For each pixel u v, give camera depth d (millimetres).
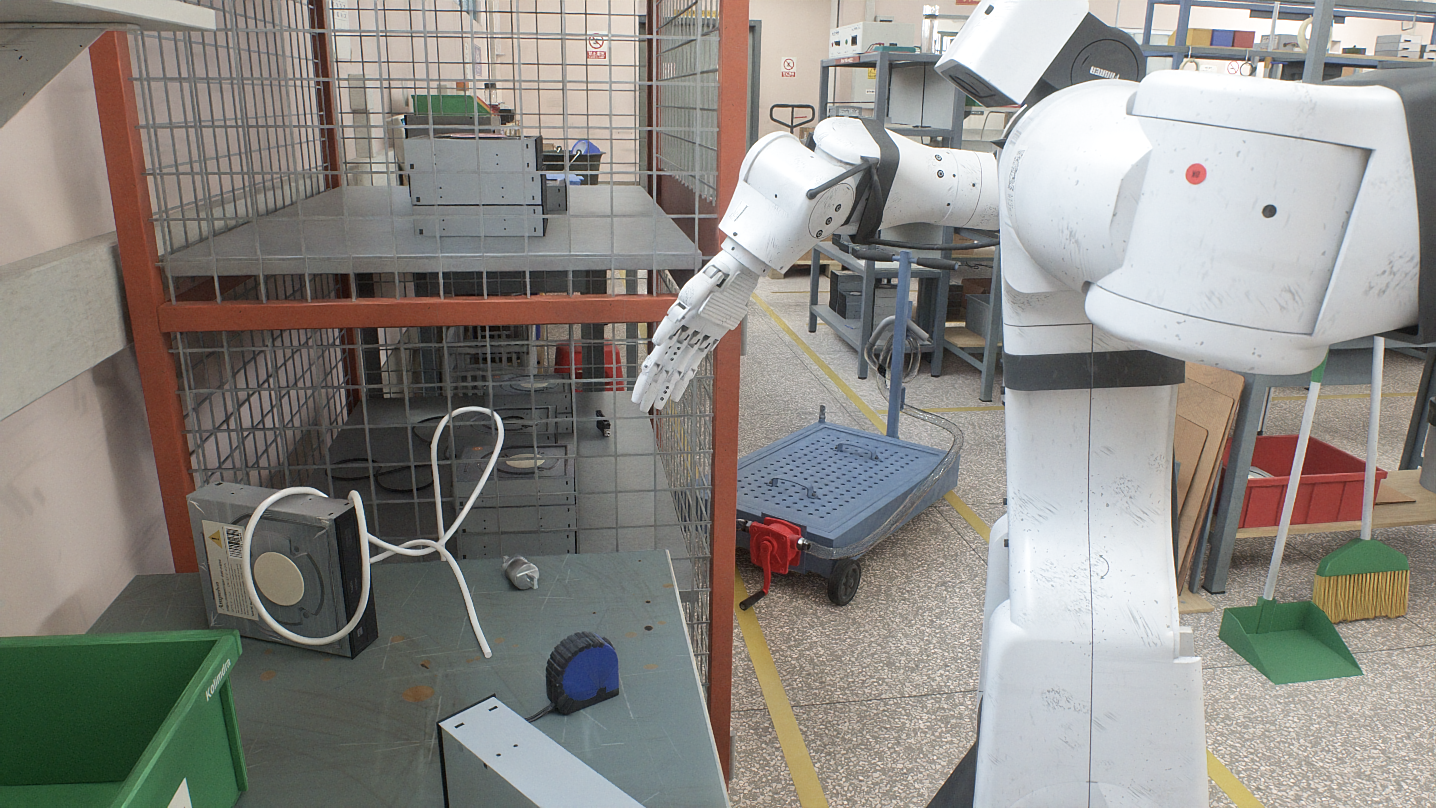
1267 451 2847
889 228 5165
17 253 927
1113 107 380
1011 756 620
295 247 1146
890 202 955
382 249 1138
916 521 3002
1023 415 591
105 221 1115
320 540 857
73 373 946
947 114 4330
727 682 1317
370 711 813
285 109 1877
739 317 972
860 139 926
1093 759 605
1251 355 344
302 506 868
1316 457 2811
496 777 529
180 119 1348
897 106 4973
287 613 894
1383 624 2421
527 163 1233
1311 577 2670
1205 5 4991
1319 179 322
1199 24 9762
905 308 3096
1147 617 574
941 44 12919
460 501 1330
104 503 1094
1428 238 318
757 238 902
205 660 657
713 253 1348
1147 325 359
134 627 930
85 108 1069
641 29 12007
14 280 843
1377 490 2590
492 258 1106
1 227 899
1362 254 326
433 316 1100
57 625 979
